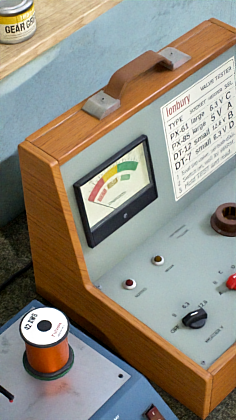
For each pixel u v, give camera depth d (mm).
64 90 1289
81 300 1134
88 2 1100
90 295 1107
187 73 1120
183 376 1049
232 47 1175
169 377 1076
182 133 1158
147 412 1007
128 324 1076
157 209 1176
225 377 1057
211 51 1145
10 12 1009
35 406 996
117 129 1065
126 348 1117
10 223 1330
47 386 1014
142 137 1094
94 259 1116
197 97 1155
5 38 1033
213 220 1201
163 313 1092
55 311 1008
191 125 1166
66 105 1310
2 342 1059
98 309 1113
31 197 1074
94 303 1111
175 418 1026
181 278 1132
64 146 1019
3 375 1026
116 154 1073
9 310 1212
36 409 993
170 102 1119
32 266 1268
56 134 1035
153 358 1079
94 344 1057
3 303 1221
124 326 1087
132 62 1082
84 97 1337
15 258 1280
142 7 1344
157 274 1137
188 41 1162
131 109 1065
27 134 1269
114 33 1319
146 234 1177
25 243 1300
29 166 1034
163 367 1073
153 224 1180
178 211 1211
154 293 1115
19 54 1025
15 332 1069
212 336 1065
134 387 1015
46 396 1005
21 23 1024
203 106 1171
